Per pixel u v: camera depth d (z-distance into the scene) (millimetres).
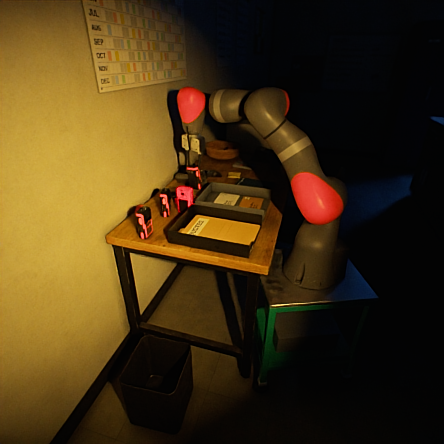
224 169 2011
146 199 1580
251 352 1388
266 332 1215
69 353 1174
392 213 3125
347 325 1804
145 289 1725
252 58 3437
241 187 1619
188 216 1379
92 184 1155
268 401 1397
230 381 1480
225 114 1202
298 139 1075
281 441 1254
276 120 1053
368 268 2299
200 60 1988
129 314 1512
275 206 1534
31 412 1038
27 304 948
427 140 3151
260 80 4101
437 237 2716
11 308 895
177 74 1686
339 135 4806
